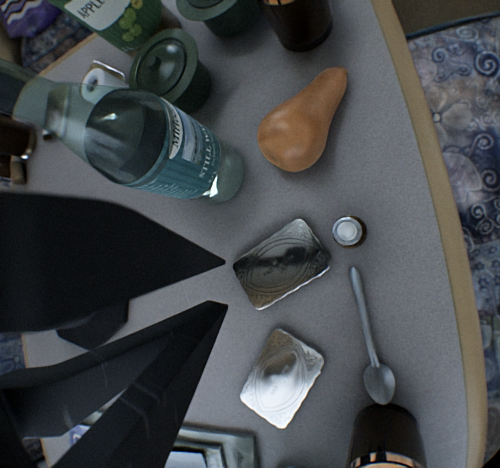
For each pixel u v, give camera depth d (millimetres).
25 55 1030
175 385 71
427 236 264
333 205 301
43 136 503
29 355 502
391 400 265
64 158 485
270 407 306
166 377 70
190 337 88
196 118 377
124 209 54
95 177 448
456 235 255
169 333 93
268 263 316
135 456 54
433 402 250
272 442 310
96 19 303
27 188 529
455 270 253
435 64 497
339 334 290
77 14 293
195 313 104
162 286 67
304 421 298
